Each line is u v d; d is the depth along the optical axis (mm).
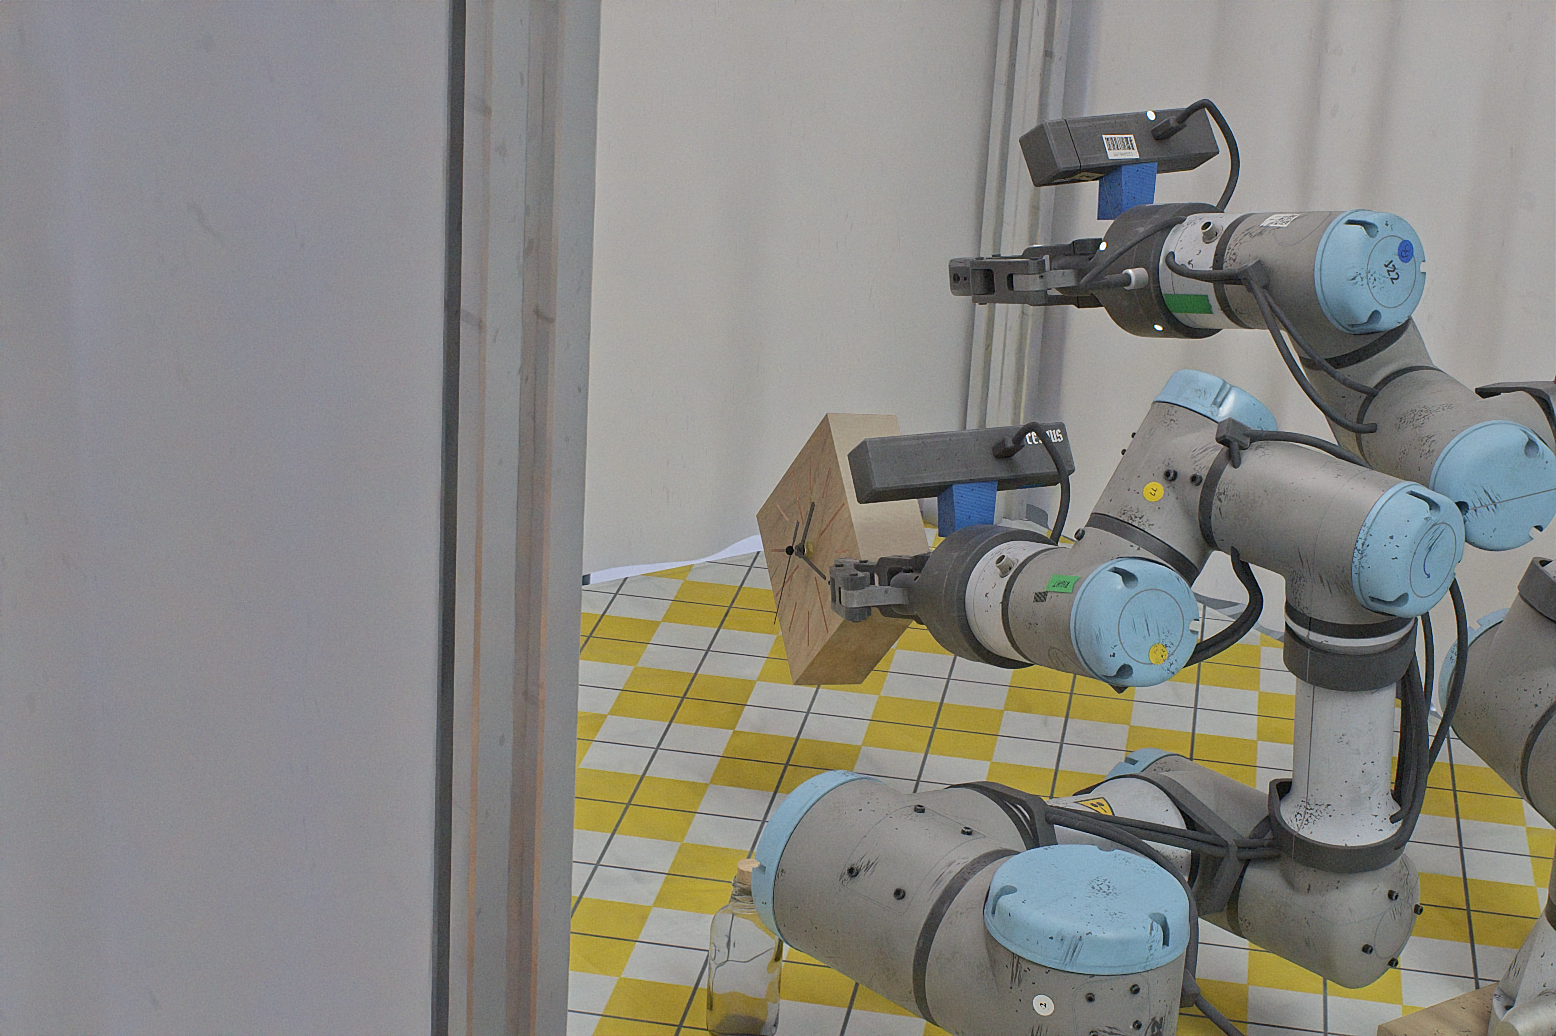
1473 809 1874
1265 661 2093
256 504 1014
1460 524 1366
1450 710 1441
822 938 1347
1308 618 1387
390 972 961
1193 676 2059
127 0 1010
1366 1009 1617
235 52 964
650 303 2139
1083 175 1594
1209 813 1485
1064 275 1605
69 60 1075
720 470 2217
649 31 2065
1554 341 1884
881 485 1540
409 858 939
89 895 1228
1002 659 1530
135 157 1027
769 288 2212
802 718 1954
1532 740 1550
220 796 1078
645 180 2103
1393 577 1342
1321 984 1642
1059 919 1240
